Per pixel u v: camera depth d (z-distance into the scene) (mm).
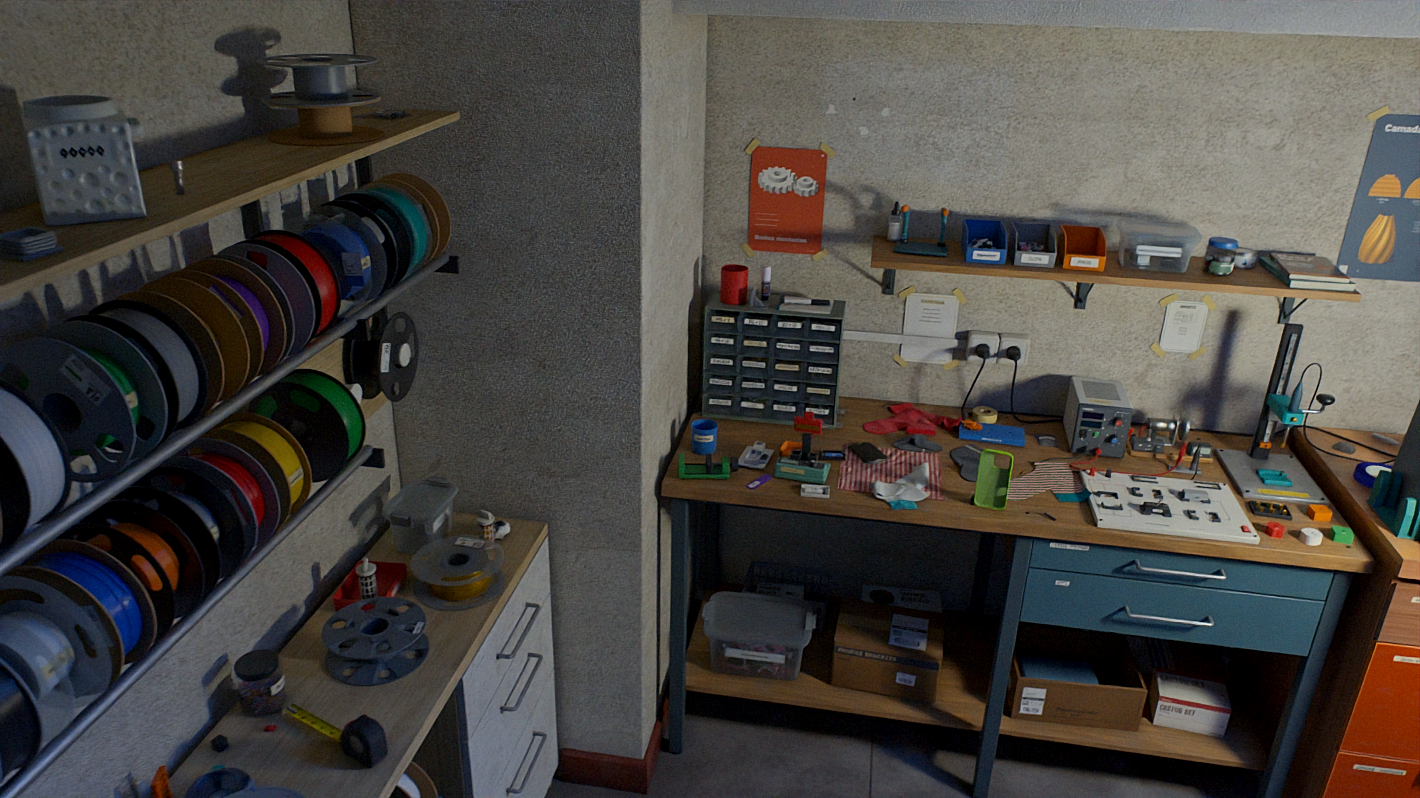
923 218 2873
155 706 1739
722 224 2986
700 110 2781
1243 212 2714
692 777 2907
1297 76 2567
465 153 2225
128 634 1348
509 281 2325
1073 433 2770
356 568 2190
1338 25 2088
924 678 2881
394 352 2266
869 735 3074
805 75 2781
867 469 2689
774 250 2983
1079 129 2708
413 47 2154
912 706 2901
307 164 1636
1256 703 2972
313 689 1961
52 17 1395
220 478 1559
